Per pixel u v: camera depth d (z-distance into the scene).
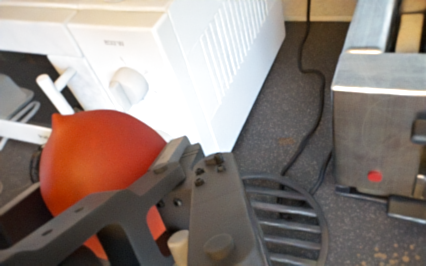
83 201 0.102
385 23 0.401
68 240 0.087
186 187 0.114
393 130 0.371
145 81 0.416
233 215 0.076
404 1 0.502
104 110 0.161
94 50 0.415
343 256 0.442
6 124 0.657
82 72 0.455
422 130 0.337
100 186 0.143
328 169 0.521
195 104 0.448
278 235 0.475
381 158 0.406
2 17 0.443
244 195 0.086
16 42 0.461
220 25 0.471
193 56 0.428
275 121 0.599
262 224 0.476
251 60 0.584
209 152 0.501
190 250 0.069
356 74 0.361
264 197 0.515
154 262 0.106
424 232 0.441
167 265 0.109
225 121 0.531
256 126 0.601
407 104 0.343
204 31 0.448
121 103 0.411
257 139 0.583
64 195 0.145
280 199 0.500
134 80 0.406
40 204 0.164
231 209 0.078
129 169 0.146
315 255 0.450
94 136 0.146
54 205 0.150
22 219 0.153
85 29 0.395
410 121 0.356
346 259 0.440
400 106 0.348
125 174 0.145
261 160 0.556
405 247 0.435
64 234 0.086
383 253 0.436
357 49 0.386
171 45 0.387
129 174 0.146
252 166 0.552
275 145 0.568
